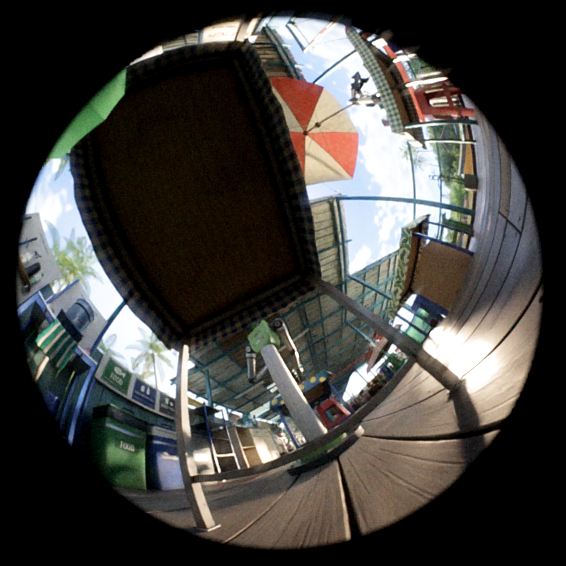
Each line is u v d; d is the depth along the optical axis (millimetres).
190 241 449
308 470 321
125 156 196
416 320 5559
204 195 405
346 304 443
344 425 180
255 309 657
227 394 3919
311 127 1542
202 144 315
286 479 303
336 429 178
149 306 434
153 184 304
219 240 495
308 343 5014
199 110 235
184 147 293
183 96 170
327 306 4477
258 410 5520
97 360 603
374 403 192
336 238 3473
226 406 3921
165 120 201
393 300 1482
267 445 1856
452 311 671
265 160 429
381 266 4564
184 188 363
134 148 200
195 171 353
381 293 2811
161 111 170
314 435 568
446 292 831
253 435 1794
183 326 555
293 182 468
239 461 1082
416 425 145
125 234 318
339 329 5165
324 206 2955
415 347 237
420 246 1364
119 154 177
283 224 573
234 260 551
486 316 120
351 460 218
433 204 1081
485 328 107
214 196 421
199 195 397
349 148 1729
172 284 475
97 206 207
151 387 1119
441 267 827
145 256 387
